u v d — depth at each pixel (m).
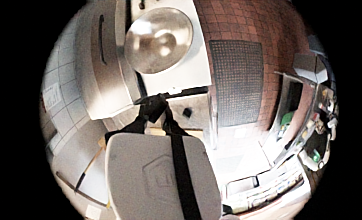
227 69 1.051
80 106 0.285
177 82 0.334
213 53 0.970
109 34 0.137
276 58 0.755
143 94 0.368
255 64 0.926
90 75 0.164
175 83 0.337
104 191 0.249
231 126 1.516
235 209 2.555
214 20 0.706
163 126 0.124
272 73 0.912
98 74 0.174
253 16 0.490
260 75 0.985
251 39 0.742
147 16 0.145
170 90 0.352
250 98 1.200
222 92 1.229
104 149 0.402
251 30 0.658
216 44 0.898
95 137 0.393
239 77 1.075
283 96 0.804
